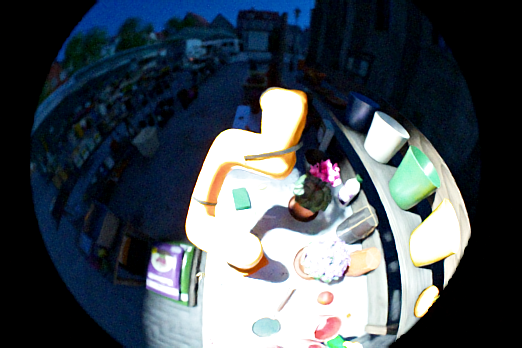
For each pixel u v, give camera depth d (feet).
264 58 27.984
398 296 1.520
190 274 2.800
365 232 1.186
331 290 1.077
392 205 0.723
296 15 15.099
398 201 0.698
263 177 2.299
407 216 0.631
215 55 19.850
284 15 2.251
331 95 2.053
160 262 2.377
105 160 4.060
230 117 9.194
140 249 2.990
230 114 9.495
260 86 6.507
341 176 2.286
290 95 0.803
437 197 0.444
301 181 1.653
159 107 10.114
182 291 2.207
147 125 7.561
